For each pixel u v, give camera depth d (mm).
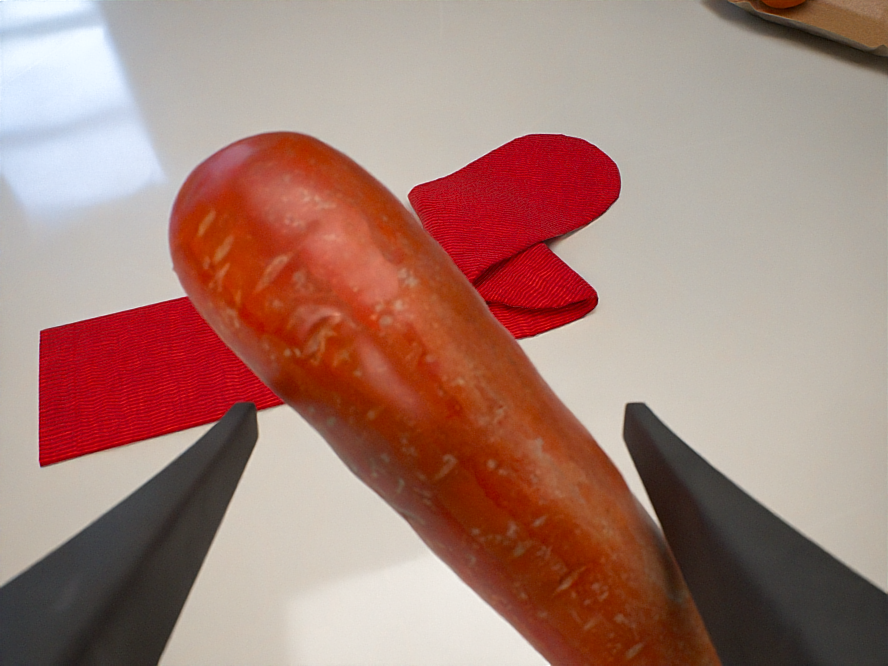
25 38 597
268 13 615
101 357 405
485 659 317
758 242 461
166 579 90
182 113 537
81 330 416
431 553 344
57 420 382
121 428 379
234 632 323
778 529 90
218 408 386
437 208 455
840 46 589
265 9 619
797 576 80
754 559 84
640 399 394
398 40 591
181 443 378
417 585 336
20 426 384
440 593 334
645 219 472
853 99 548
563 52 581
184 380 397
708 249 457
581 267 448
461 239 436
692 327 422
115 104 544
